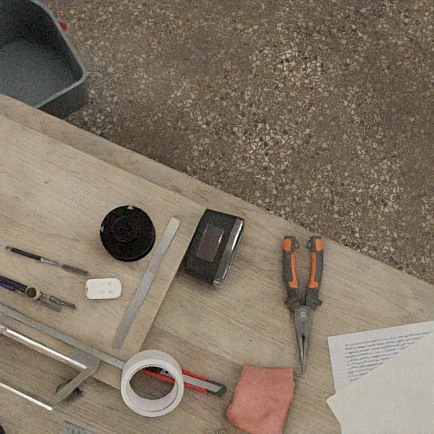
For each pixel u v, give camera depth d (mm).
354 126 2510
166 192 1536
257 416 1464
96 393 1496
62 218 1527
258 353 1510
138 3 2567
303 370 1493
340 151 2498
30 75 2523
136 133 2501
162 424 1489
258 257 1537
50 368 1502
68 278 1510
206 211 1490
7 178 1538
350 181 2483
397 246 2454
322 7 2570
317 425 1490
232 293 1526
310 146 2499
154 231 1523
